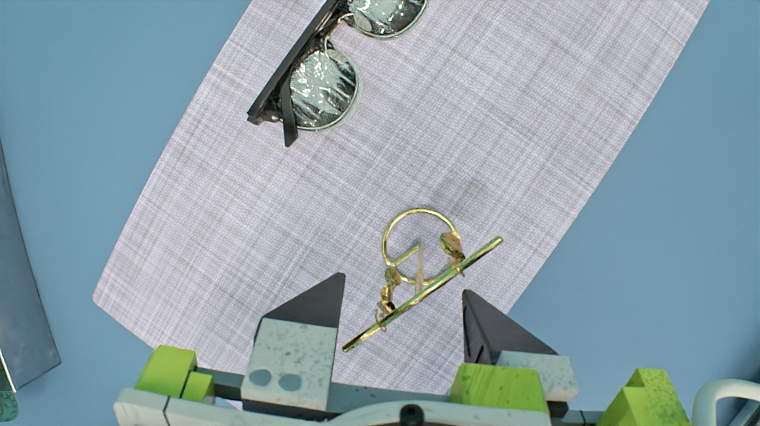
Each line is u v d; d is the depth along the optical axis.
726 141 0.267
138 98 0.295
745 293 0.277
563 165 0.277
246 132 0.290
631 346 0.288
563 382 0.137
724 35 0.259
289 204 0.294
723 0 0.256
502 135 0.278
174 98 0.293
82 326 0.320
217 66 0.287
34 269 0.318
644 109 0.269
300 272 0.298
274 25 0.281
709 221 0.274
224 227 0.299
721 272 0.277
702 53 0.262
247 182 0.294
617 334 0.288
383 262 0.293
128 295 0.311
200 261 0.303
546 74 0.271
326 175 0.290
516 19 0.269
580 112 0.272
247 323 0.306
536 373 0.125
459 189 0.284
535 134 0.276
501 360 0.145
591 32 0.266
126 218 0.306
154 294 0.309
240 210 0.297
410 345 0.298
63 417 0.333
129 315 0.313
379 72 0.279
